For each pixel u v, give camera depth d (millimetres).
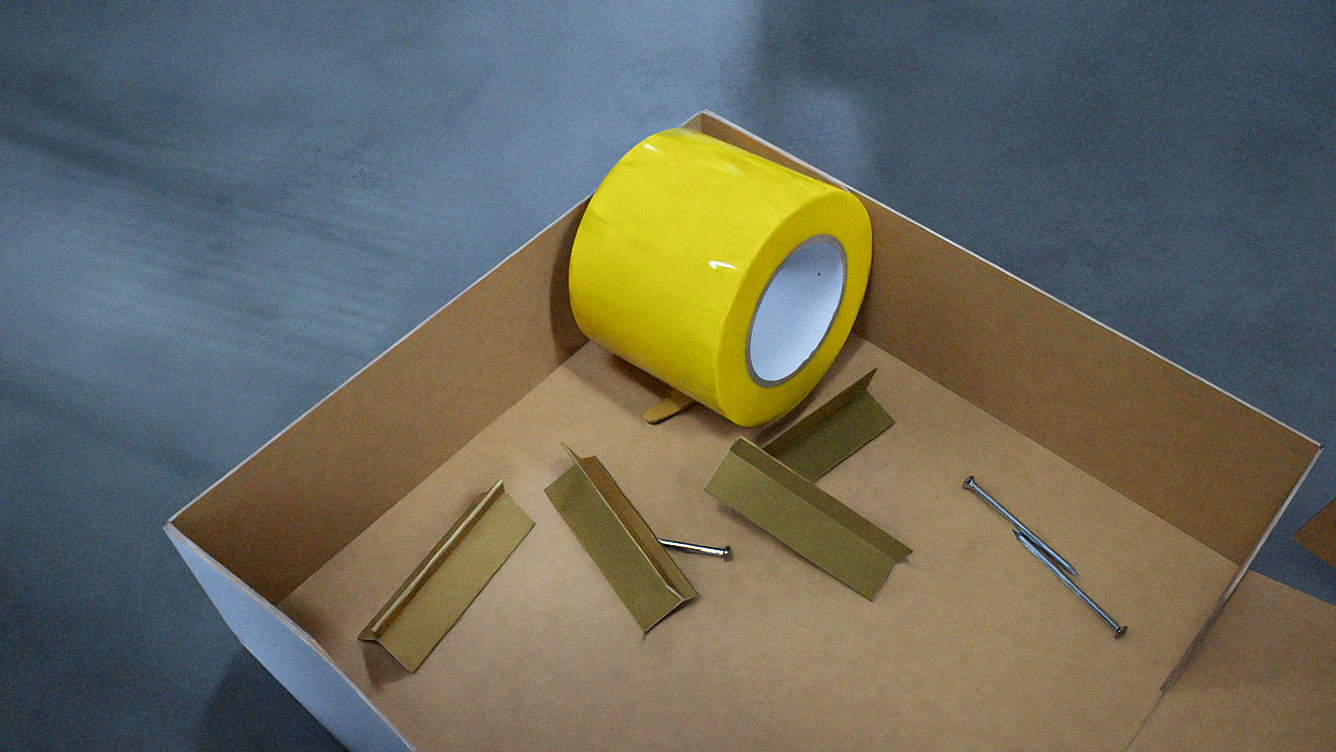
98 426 682
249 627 545
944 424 665
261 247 768
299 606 605
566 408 679
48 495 653
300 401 689
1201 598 594
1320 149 801
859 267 645
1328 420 661
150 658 590
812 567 612
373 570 617
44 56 906
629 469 652
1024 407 644
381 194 796
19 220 792
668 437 665
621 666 581
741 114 837
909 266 638
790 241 579
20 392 699
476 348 626
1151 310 715
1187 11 901
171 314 734
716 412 618
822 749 552
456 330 604
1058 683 569
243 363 708
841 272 634
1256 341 698
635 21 908
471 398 646
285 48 901
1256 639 574
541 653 586
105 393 697
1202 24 891
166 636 598
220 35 914
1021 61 867
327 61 889
